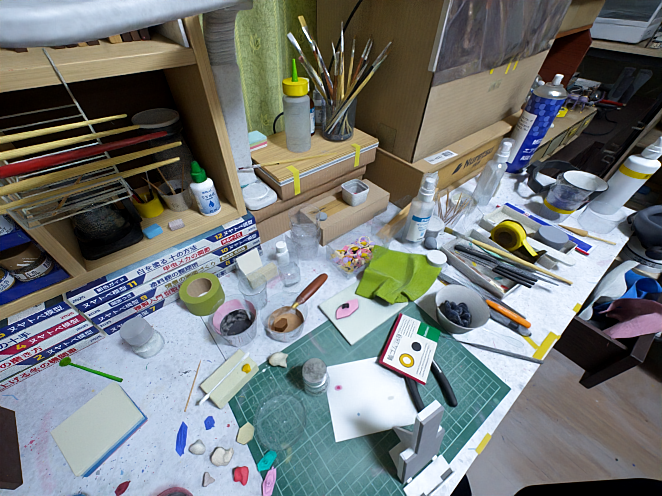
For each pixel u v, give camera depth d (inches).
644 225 21.48
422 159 22.38
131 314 16.39
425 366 14.65
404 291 17.79
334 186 22.84
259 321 16.92
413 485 11.66
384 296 17.12
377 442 12.74
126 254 14.78
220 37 13.49
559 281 17.88
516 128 26.79
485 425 13.34
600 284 19.93
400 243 21.73
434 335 15.99
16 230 11.37
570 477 33.95
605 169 54.02
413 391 13.86
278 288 18.61
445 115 20.90
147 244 15.30
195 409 13.63
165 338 16.11
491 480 33.59
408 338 15.84
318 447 12.58
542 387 40.92
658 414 38.84
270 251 20.93
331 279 19.19
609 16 63.59
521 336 16.51
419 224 19.64
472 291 16.84
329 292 18.45
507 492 32.88
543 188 24.44
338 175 22.05
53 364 15.01
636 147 72.53
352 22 20.30
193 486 11.69
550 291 18.79
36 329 13.43
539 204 25.44
